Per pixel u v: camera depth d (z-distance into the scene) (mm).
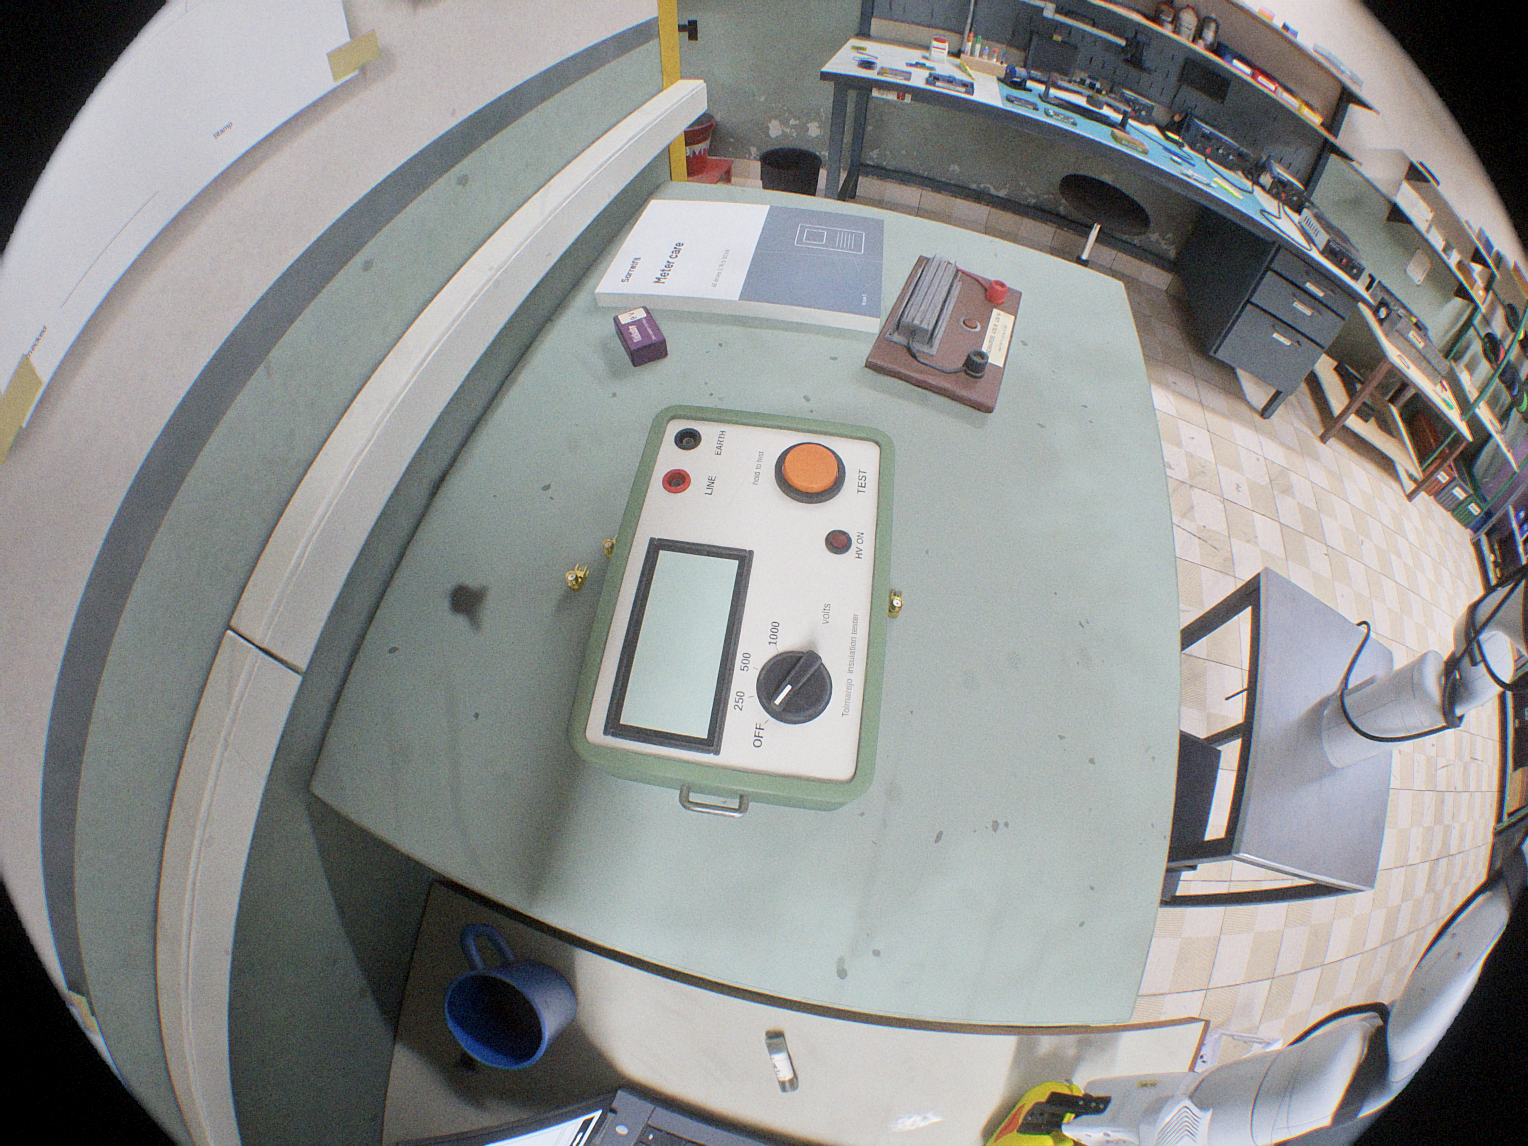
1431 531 1600
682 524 265
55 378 70
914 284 394
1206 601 1414
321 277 199
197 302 134
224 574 188
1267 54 864
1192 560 1474
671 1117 309
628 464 350
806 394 377
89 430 97
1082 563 325
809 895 246
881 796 267
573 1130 262
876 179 2177
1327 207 1273
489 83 241
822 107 1924
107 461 110
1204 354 1926
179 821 147
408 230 244
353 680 284
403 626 300
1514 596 157
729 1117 325
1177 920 1023
